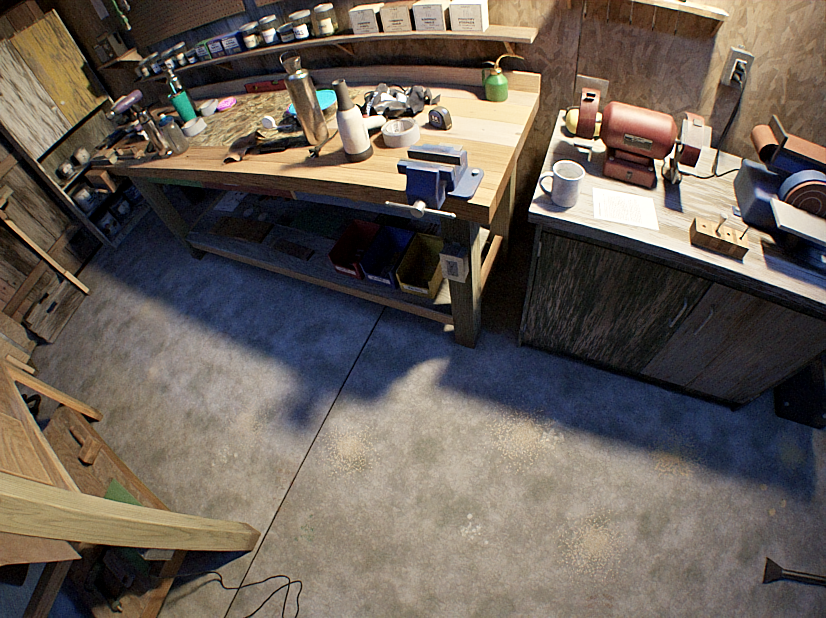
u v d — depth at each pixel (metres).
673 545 1.027
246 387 1.674
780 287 0.663
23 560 0.377
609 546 1.086
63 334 2.144
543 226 0.971
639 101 1.020
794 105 0.716
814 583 0.766
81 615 1.064
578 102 1.139
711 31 0.706
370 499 1.329
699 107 0.918
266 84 1.494
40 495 0.490
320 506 1.334
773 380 0.967
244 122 1.360
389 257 1.679
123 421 1.656
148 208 2.790
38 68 1.475
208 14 1.283
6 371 0.969
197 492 1.407
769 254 0.716
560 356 1.533
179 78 1.378
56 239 2.241
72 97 1.786
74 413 1.448
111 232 2.526
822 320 0.685
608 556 1.067
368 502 1.324
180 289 2.128
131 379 1.804
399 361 1.639
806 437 1.079
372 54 1.297
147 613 0.927
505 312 1.692
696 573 0.946
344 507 1.322
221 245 1.947
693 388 1.244
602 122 0.836
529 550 1.139
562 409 1.409
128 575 0.953
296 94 0.953
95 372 1.880
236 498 1.380
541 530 1.171
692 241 0.767
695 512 1.070
